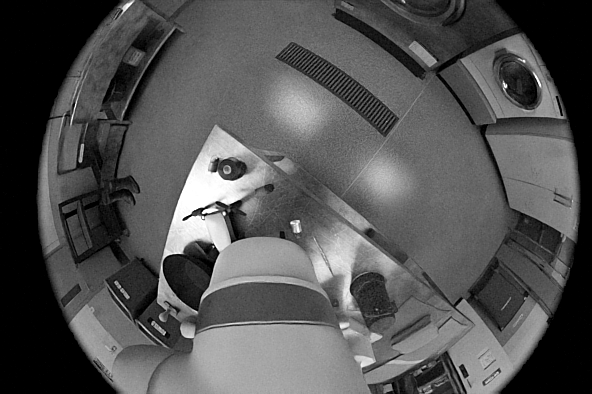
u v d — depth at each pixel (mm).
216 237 250
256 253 97
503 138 687
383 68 935
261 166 264
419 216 1197
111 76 383
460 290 1444
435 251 1278
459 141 1031
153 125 1043
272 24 847
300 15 820
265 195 275
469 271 1366
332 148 1097
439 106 975
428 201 1166
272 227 288
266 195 275
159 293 365
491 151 990
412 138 1057
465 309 1248
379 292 255
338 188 1159
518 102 317
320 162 1121
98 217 1227
